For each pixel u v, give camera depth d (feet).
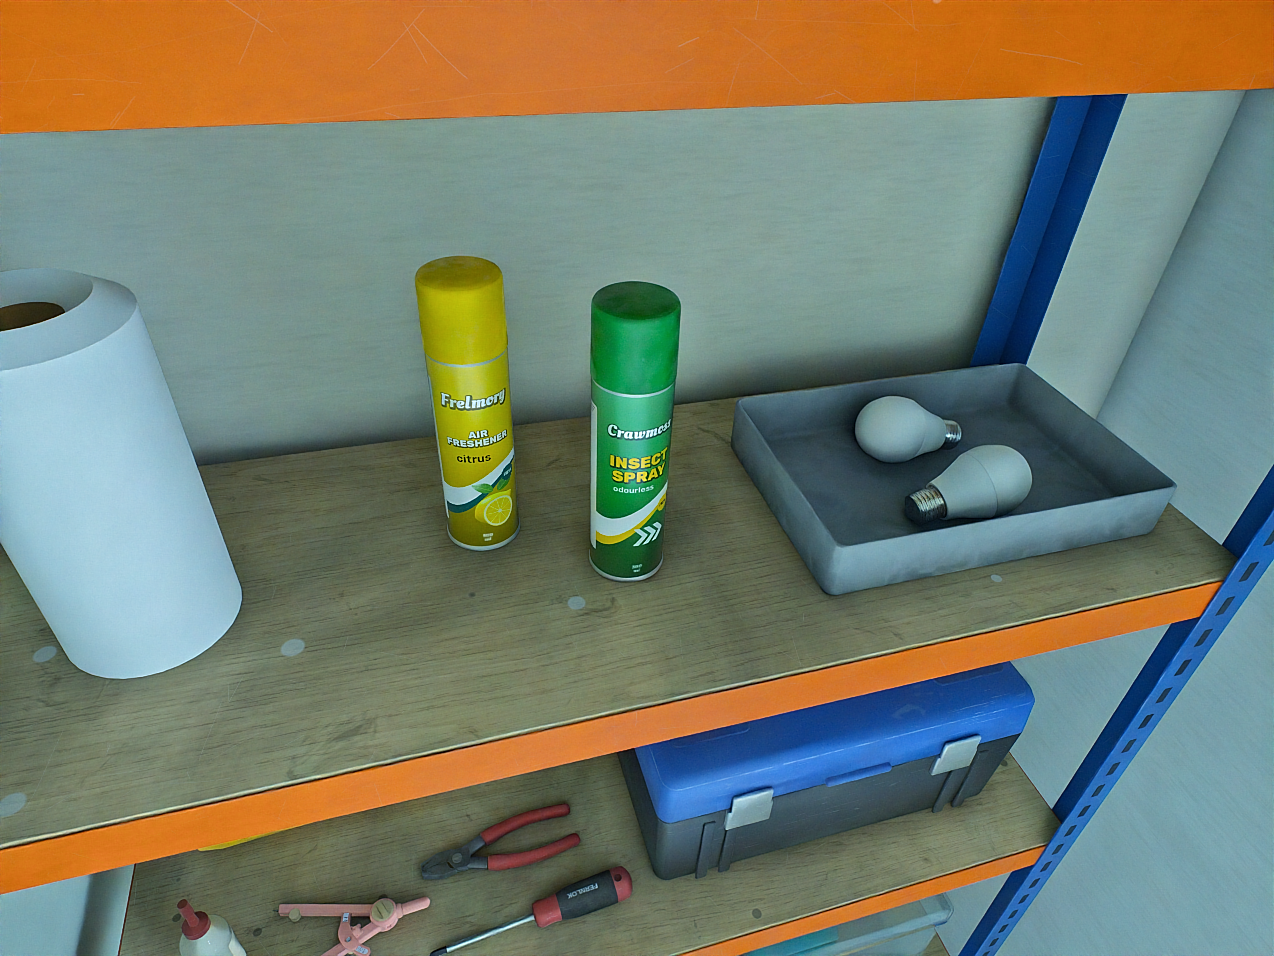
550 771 3.056
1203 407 2.936
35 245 1.933
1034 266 2.721
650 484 1.840
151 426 1.508
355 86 0.885
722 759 2.453
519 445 2.436
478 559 2.050
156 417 1.519
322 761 1.594
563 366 2.536
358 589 1.954
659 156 2.225
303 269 2.139
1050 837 2.928
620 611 1.932
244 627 1.849
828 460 2.421
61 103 0.822
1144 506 2.133
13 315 1.461
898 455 2.323
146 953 2.516
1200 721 3.135
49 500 1.432
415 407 2.477
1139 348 3.157
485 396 1.812
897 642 1.890
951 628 1.930
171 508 1.595
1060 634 2.030
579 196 2.229
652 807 2.537
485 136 2.069
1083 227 2.782
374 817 2.888
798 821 2.732
